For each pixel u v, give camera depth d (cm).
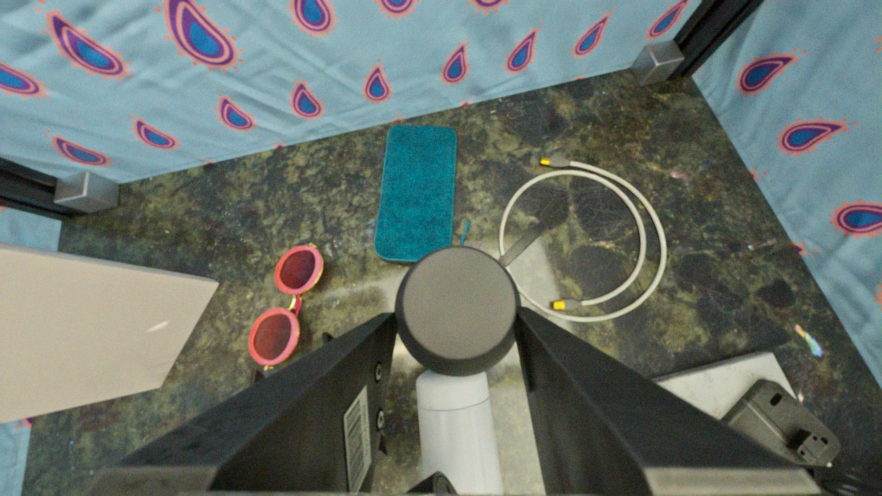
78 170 34.6
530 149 37.3
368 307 32.5
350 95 33.6
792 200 31.8
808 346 29.7
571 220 34.4
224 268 34.5
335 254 34.4
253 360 31.4
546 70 37.1
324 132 38.2
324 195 36.6
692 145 36.5
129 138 32.1
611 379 5.6
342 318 32.3
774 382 26.7
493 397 29.5
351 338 9.5
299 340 31.8
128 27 22.5
